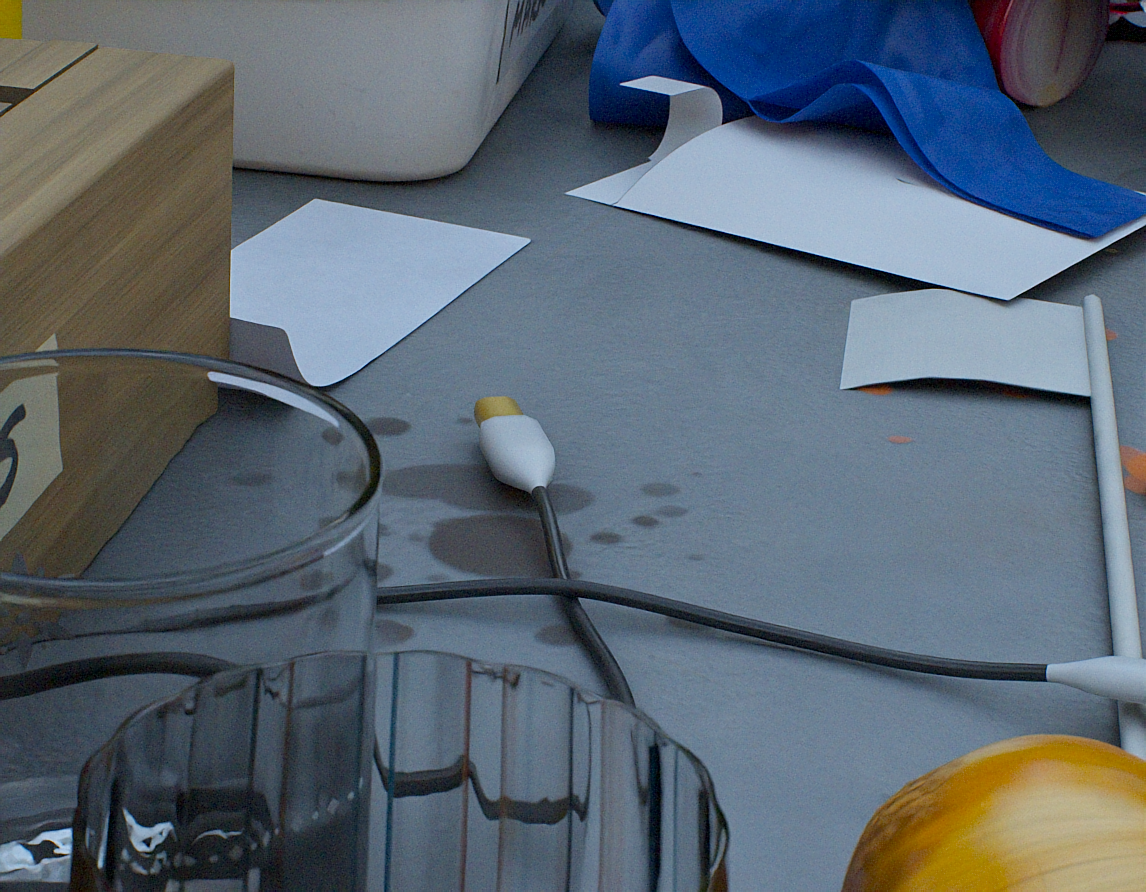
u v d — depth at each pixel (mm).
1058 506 596
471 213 756
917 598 548
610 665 505
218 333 601
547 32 898
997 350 670
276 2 749
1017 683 517
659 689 506
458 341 664
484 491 583
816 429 627
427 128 765
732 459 608
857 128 861
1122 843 336
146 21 758
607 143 827
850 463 610
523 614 531
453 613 529
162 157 543
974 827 340
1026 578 560
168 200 551
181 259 566
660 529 571
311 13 749
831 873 449
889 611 542
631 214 764
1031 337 683
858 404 643
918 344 672
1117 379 671
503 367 650
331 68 756
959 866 337
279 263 707
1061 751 351
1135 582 562
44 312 488
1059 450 625
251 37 755
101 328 521
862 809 469
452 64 758
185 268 570
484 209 760
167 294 560
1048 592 555
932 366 657
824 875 449
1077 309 707
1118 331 703
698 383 649
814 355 671
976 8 873
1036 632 537
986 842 337
